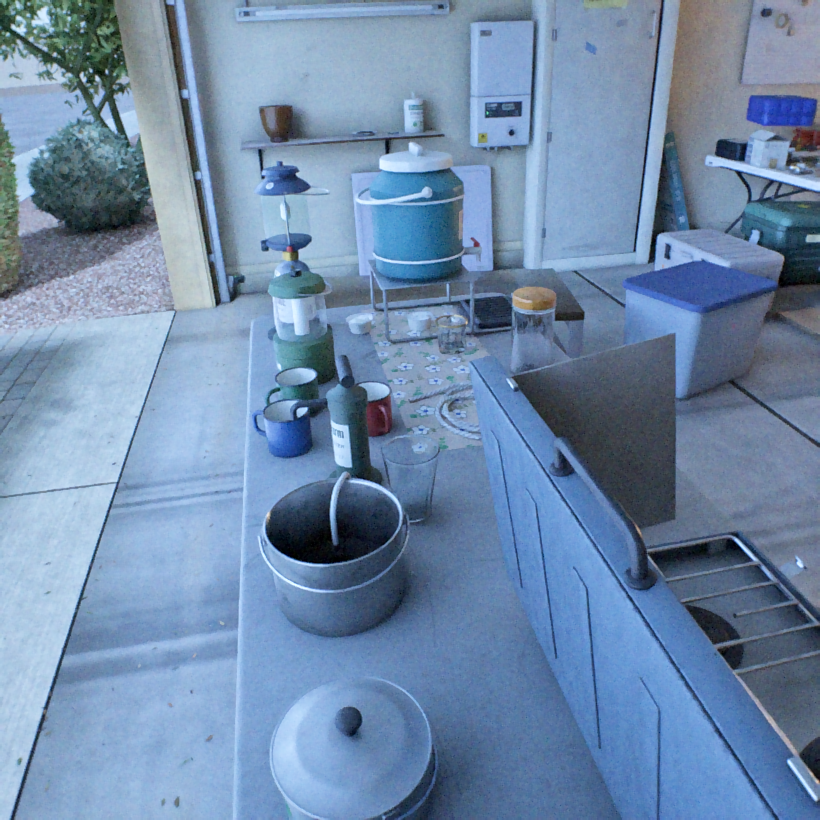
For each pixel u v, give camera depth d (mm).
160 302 4302
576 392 699
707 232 3912
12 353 3638
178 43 3670
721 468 2405
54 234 6258
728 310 2740
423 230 1548
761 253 3497
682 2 4319
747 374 3070
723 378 2966
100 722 1561
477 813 631
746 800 280
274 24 3718
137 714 1580
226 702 1605
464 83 4066
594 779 656
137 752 1489
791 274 4105
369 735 598
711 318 2698
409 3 3763
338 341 1688
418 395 1408
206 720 1562
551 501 487
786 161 3888
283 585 825
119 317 4077
